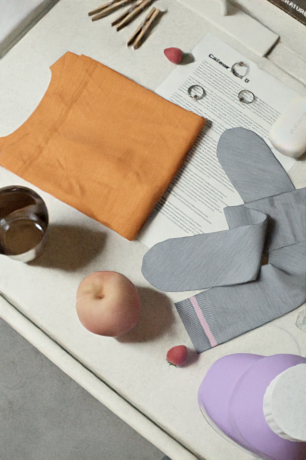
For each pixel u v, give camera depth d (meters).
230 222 0.928
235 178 0.954
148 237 0.934
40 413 1.753
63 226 0.940
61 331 0.900
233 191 0.951
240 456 0.853
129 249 0.930
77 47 1.018
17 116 0.987
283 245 0.926
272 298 0.908
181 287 0.913
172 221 0.940
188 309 0.905
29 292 0.914
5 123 0.984
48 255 0.929
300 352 0.890
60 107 0.977
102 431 1.740
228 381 0.755
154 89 0.997
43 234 0.845
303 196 0.946
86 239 0.934
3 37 1.028
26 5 1.041
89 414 1.752
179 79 1.000
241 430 0.675
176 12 1.034
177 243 0.929
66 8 1.038
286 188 0.950
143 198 0.928
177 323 0.902
